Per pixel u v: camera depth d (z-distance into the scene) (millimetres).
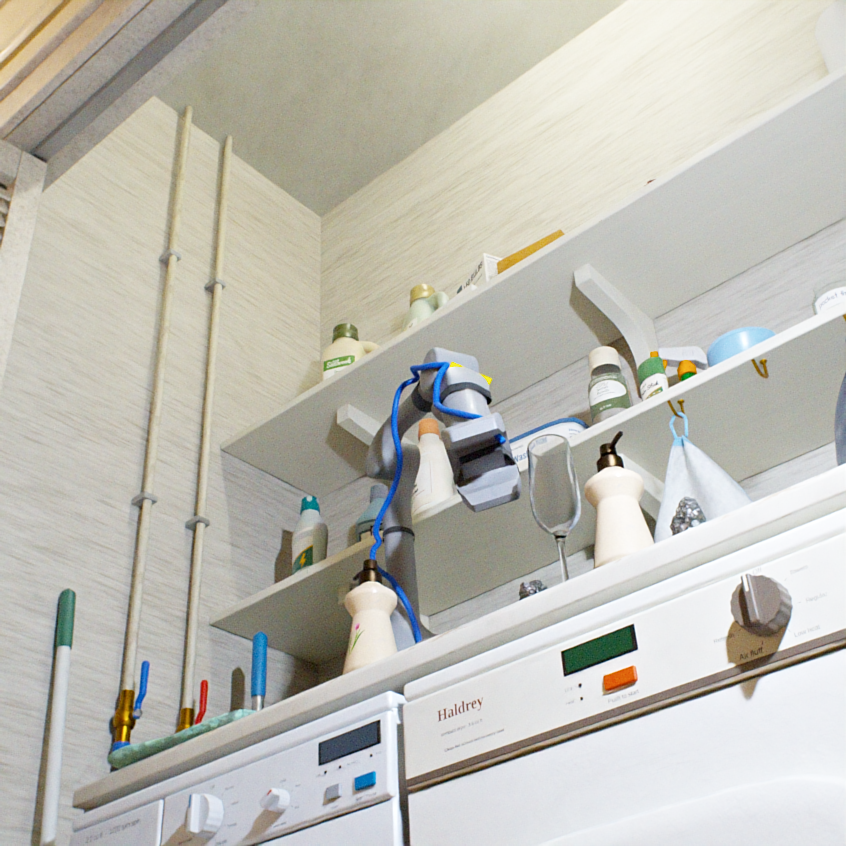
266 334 2783
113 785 1562
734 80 2353
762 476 1918
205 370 2550
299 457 2526
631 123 2508
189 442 2414
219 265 2685
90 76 1992
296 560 2263
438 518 1968
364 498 2574
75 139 2103
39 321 2223
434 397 1596
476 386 1582
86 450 2182
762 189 1952
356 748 1269
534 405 2342
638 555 1149
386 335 2774
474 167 2824
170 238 2644
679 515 1196
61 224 2382
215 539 2357
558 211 2546
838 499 1040
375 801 1227
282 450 2498
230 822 1356
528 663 1164
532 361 2301
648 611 1096
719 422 1786
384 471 1806
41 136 2092
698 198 1959
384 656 1399
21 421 2089
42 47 2052
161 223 2641
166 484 2311
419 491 2074
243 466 2518
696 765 1003
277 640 2325
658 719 1046
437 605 2246
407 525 1740
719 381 1696
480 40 2760
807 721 954
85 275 2375
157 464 2315
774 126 1839
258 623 2254
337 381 2309
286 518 2560
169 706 2087
